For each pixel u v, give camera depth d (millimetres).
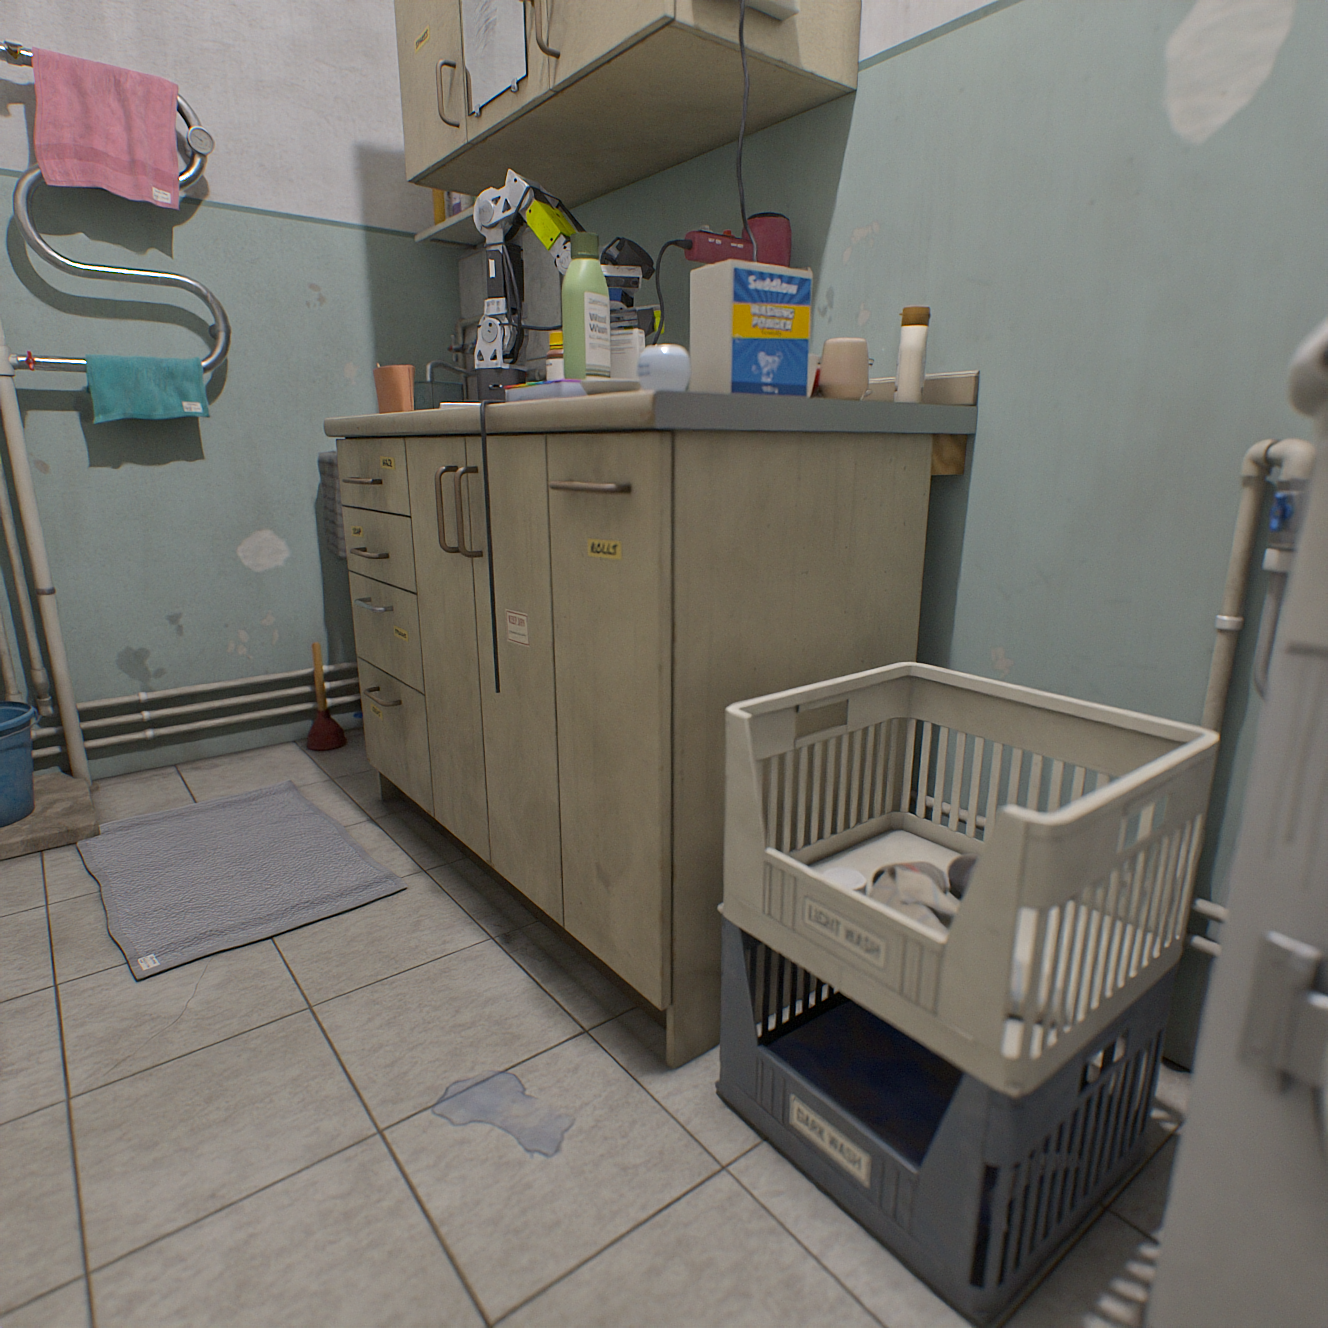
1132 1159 973
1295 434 937
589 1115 1064
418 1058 1163
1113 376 1078
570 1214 927
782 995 1152
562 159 1620
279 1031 1217
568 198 1875
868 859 1139
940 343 1264
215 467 2157
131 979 1335
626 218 1804
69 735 2008
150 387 1953
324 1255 880
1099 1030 816
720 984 1163
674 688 999
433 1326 809
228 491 2186
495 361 1540
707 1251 884
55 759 2075
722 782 1082
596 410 964
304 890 1588
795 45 1216
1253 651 1003
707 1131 1040
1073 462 1136
